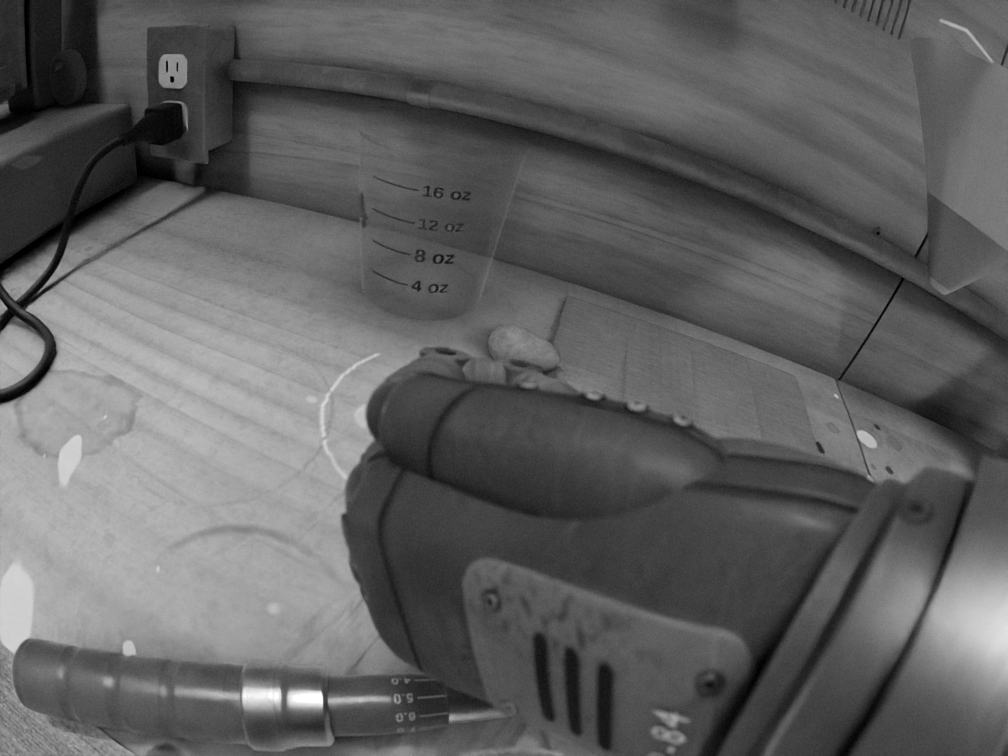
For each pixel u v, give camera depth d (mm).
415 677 136
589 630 57
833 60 236
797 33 234
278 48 312
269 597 163
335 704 122
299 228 359
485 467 70
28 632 117
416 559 75
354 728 121
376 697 126
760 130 281
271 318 276
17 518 146
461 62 300
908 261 283
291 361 254
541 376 114
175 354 239
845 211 294
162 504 176
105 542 156
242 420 219
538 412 70
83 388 205
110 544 156
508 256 384
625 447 63
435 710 129
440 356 110
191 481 188
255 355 252
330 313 290
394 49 302
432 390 79
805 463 58
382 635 96
